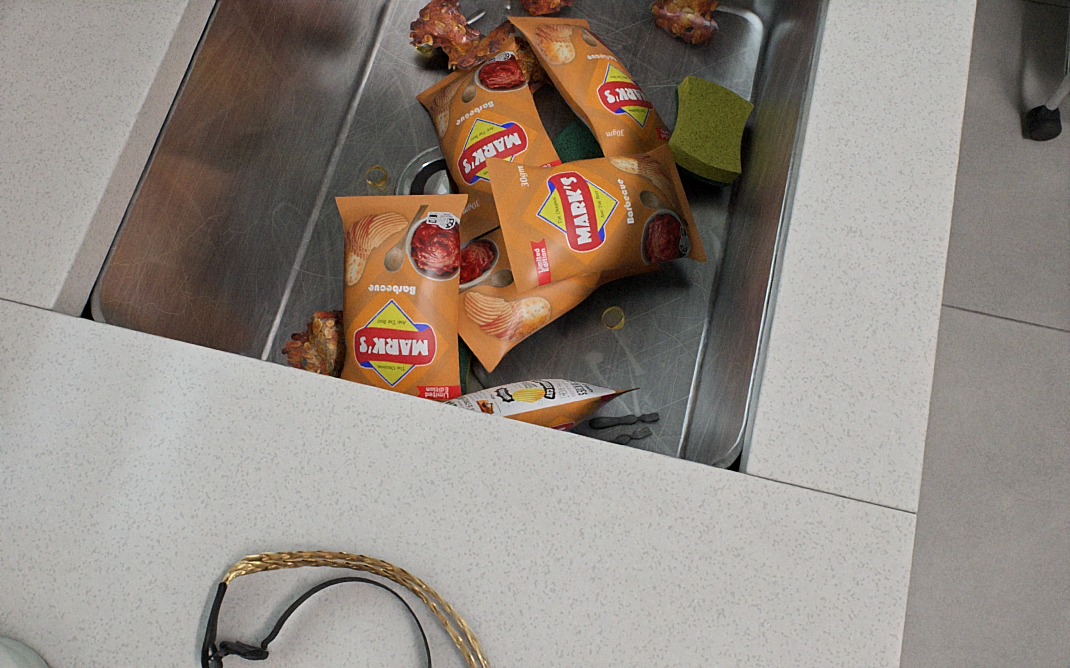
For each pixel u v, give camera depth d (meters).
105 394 0.555
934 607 1.382
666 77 0.966
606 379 0.861
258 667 0.502
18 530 0.529
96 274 0.612
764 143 0.797
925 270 0.566
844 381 0.545
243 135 0.759
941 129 0.598
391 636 0.505
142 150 0.633
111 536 0.527
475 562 0.517
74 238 0.589
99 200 0.598
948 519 1.423
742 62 0.969
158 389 0.555
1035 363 1.500
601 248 0.805
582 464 0.533
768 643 0.499
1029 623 1.371
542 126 0.885
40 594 0.518
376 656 0.502
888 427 0.536
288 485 0.534
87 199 0.598
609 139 0.867
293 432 0.544
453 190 0.925
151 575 0.519
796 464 0.530
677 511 0.523
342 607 0.511
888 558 0.512
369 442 0.541
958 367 1.501
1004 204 1.593
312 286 0.899
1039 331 1.517
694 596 0.508
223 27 0.697
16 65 0.633
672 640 0.501
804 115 0.628
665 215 0.835
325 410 0.548
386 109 0.962
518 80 0.906
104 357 0.562
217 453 0.541
